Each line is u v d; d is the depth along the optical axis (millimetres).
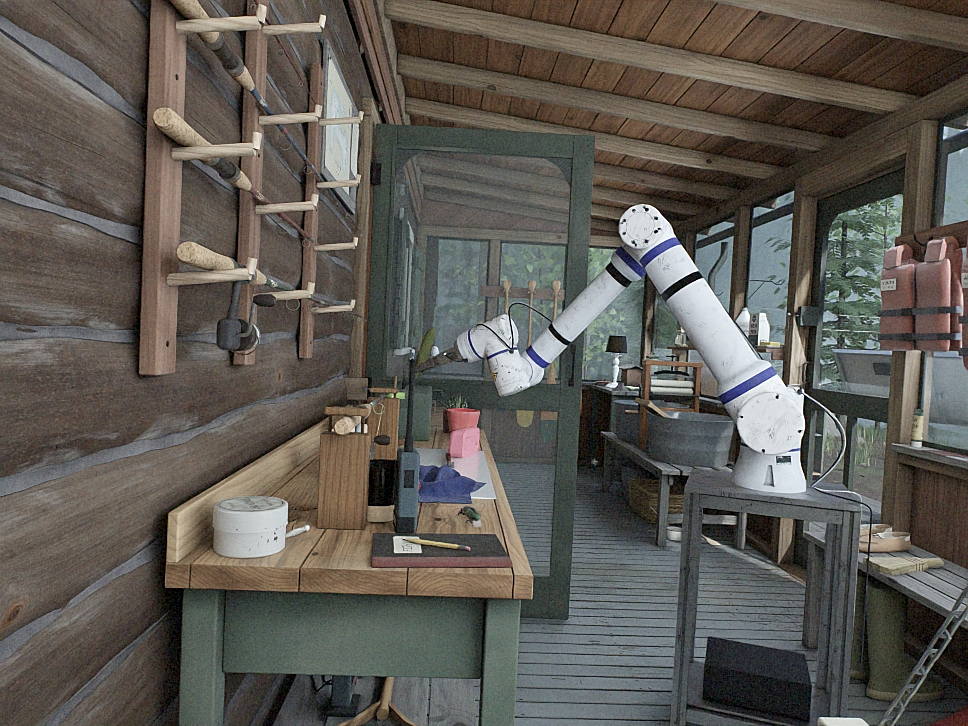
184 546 963
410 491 1137
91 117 737
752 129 3535
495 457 6537
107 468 819
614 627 2792
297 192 1674
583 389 6553
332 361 2264
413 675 1022
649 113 3507
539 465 6479
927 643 2666
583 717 2097
